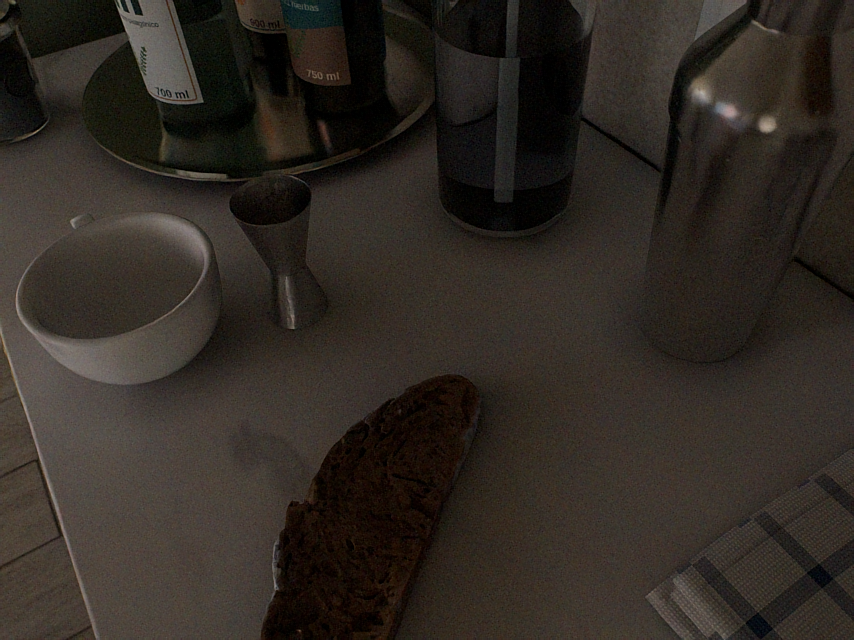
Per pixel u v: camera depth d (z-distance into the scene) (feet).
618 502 1.153
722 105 0.955
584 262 1.532
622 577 1.071
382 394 1.319
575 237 1.587
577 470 1.195
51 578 4.348
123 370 1.218
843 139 0.939
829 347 1.348
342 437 1.203
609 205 1.656
